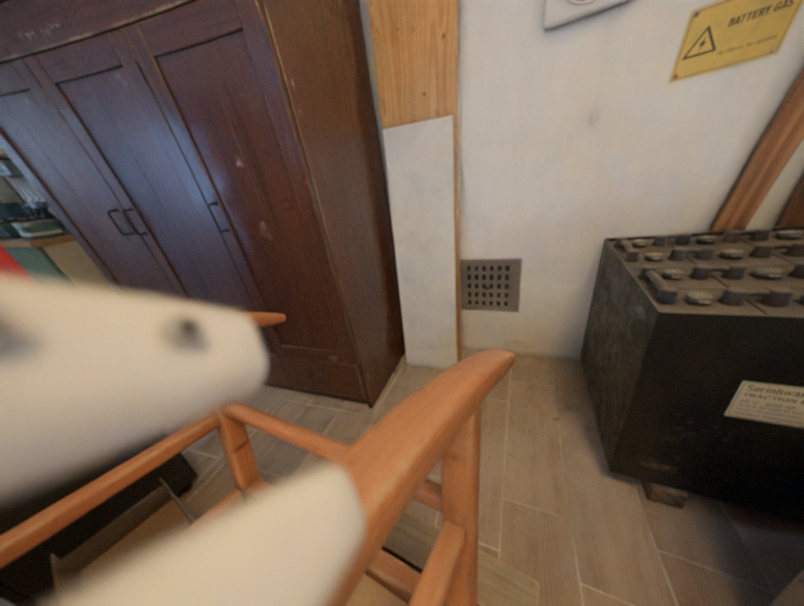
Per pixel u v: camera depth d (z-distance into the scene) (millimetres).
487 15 1053
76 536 919
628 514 940
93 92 1063
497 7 1037
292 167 928
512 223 1334
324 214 1008
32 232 1818
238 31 804
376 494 135
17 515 821
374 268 1372
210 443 1403
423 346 1617
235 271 1259
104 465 950
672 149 1058
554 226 1284
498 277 1484
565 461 1098
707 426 798
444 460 291
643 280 868
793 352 659
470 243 1444
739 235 1005
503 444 1185
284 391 1654
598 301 1212
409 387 1543
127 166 1180
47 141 1258
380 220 1400
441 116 1171
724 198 1079
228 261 1243
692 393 767
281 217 1046
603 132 1091
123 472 414
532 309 1502
